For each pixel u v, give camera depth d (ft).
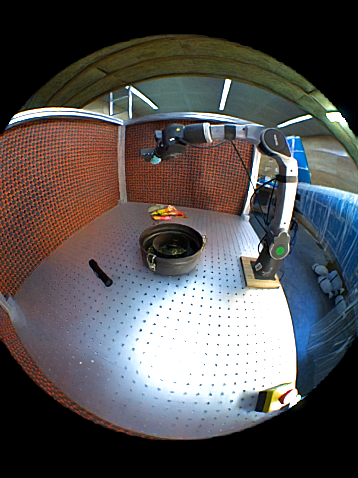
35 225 0.953
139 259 1.417
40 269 0.997
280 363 0.391
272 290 1.058
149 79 2.288
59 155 1.023
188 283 1.179
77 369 0.325
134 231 1.924
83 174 1.662
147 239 1.519
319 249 6.360
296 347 1.644
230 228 2.185
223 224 2.300
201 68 1.470
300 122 4.491
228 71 1.309
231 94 5.652
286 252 0.898
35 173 0.738
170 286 1.140
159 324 0.819
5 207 0.379
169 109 11.306
